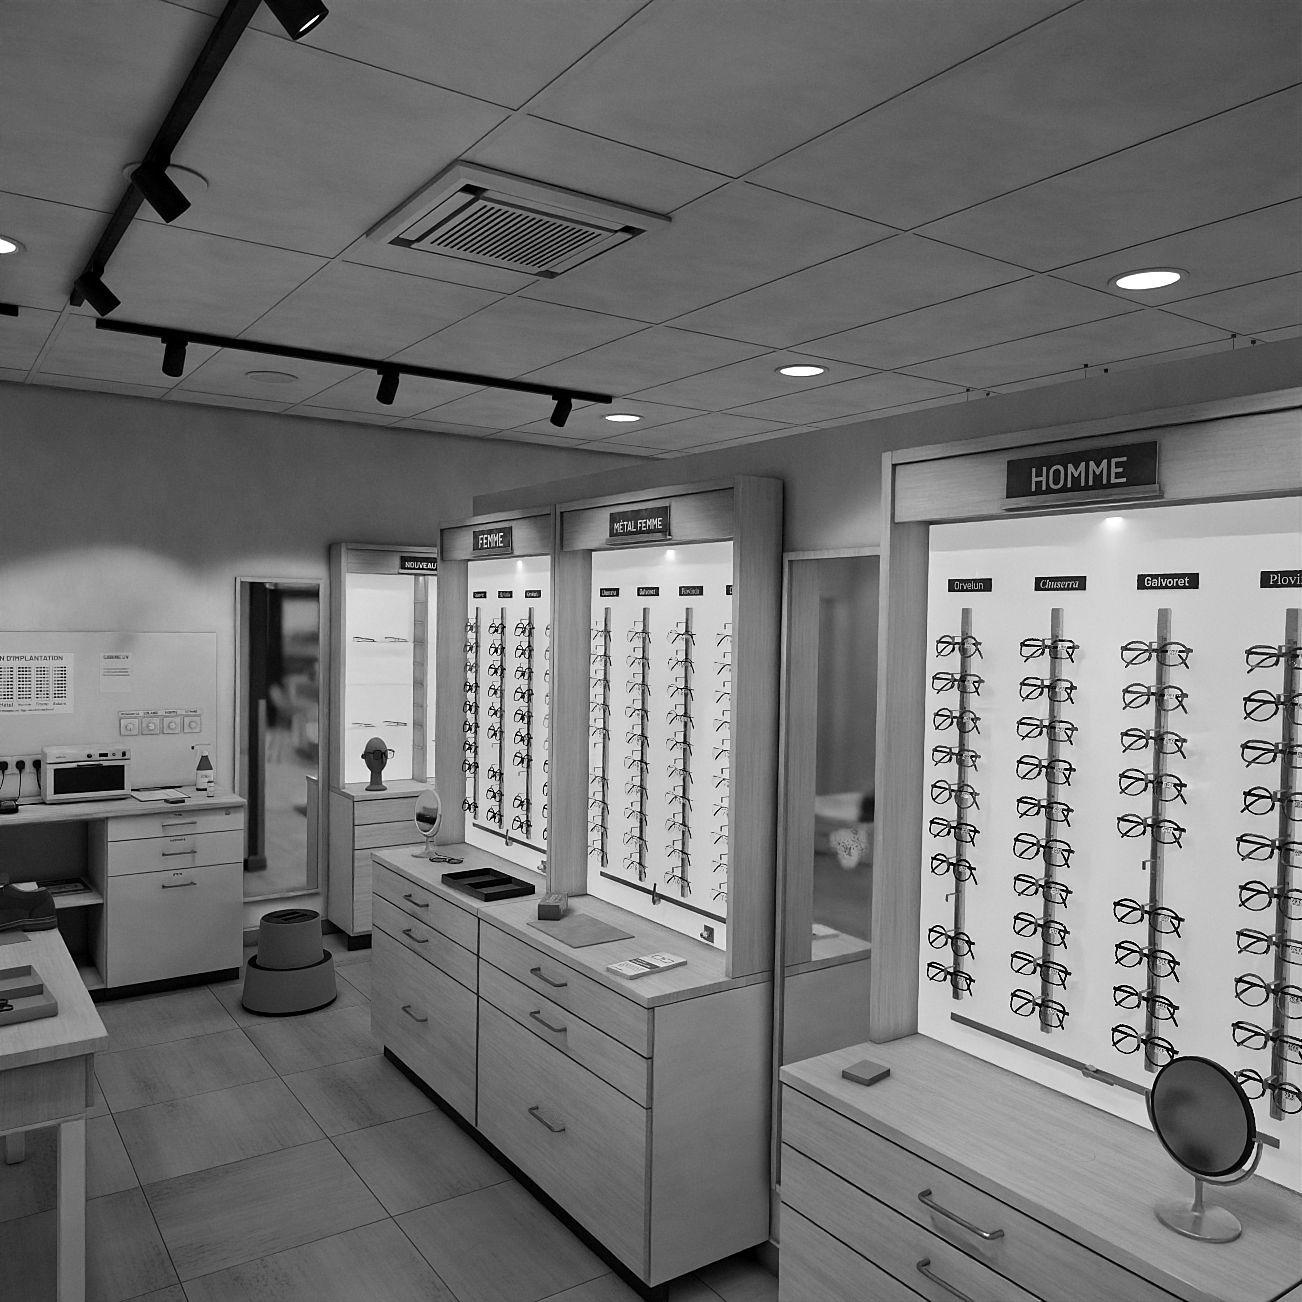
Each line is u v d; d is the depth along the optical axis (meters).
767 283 3.481
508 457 6.700
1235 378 1.975
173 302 3.813
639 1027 2.811
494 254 3.132
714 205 2.837
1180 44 2.020
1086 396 2.223
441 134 2.445
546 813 4.032
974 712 2.418
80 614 5.402
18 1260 3.037
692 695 3.226
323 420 6.049
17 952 2.898
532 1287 2.949
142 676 5.563
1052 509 2.124
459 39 2.041
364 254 3.270
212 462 5.727
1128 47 2.033
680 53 2.078
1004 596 2.351
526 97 2.264
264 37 2.041
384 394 4.653
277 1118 3.908
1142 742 2.090
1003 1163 1.950
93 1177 3.485
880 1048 2.465
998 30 1.981
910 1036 2.540
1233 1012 1.950
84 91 2.272
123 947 5.021
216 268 3.427
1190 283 3.422
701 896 3.249
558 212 2.819
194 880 5.186
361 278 3.504
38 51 2.113
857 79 2.167
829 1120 2.234
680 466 3.385
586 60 2.104
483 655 4.466
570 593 3.717
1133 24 1.955
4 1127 2.287
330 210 2.917
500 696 4.239
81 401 5.373
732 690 2.919
